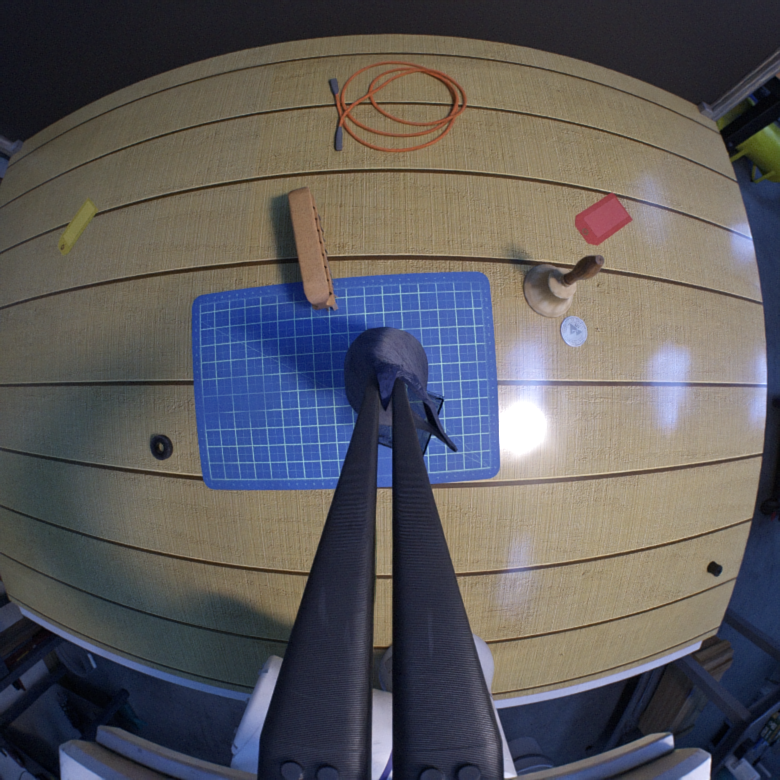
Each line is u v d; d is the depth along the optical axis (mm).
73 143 509
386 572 531
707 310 519
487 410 522
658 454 526
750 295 518
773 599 1275
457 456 524
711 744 1270
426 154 514
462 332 519
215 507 529
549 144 512
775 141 842
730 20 204
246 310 518
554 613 534
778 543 1262
